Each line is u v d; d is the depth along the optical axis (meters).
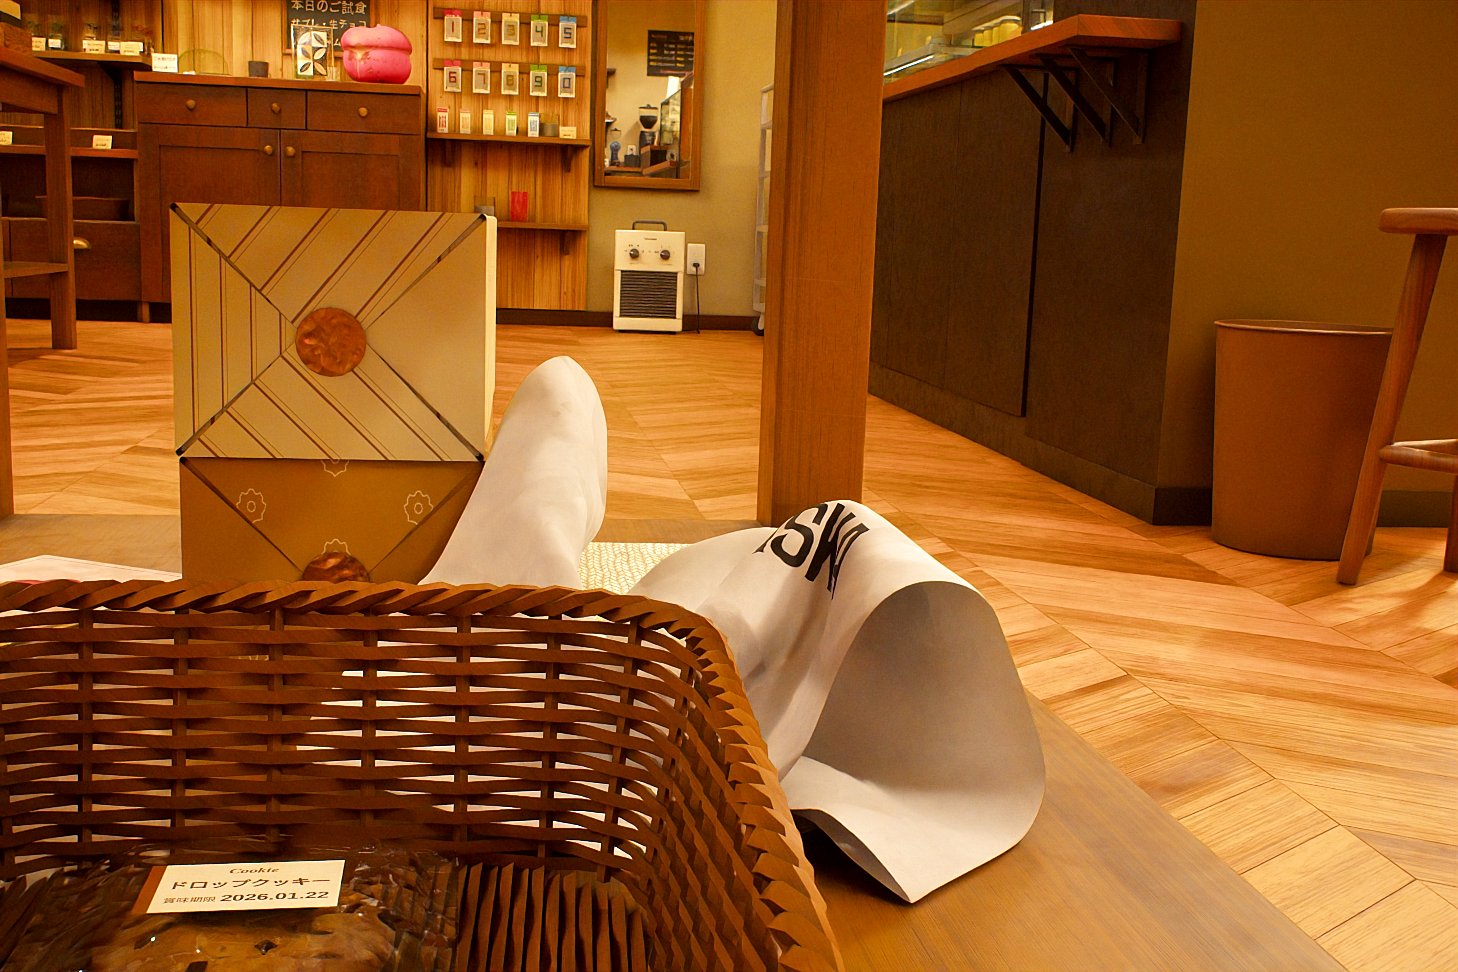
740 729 0.311
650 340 5.578
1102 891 0.434
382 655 0.422
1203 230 2.193
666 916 0.359
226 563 0.572
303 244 0.554
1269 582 1.896
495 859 0.427
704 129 6.153
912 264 3.550
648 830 0.406
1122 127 2.384
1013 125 2.868
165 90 5.355
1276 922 0.418
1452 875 1.017
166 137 5.382
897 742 0.509
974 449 2.999
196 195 5.437
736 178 6.205
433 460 0.574
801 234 0.898
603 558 0.825
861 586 0.458
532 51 5.988
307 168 5.476
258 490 0.569
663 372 4.360
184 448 0.562
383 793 0.488
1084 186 2.536
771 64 6.148
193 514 0.567
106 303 5.552
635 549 0.851
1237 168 2.185
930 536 2.109
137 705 0.417
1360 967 0.881
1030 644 1.562
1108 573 1.913
